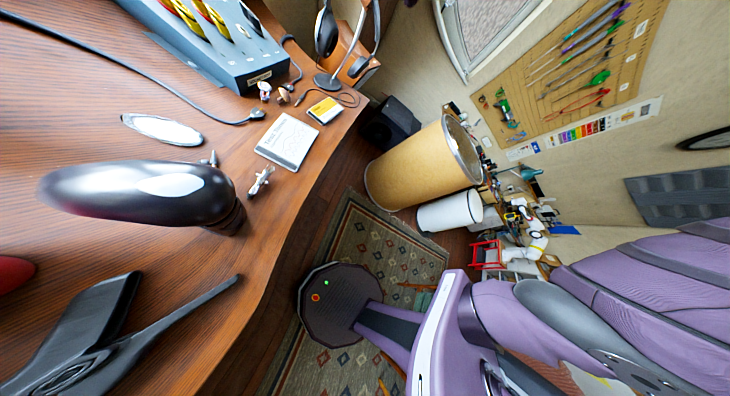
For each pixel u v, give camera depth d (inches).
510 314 12.79
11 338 7.62
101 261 8.20
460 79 53.71
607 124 57.89
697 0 44.40
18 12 9.97
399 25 47.24
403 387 48.90
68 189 5.35
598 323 11.52
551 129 58.93
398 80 63.17
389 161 54.21
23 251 7.92
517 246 105.24
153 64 11.14
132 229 8.59
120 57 10.65
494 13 47.43
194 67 12.05
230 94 12.76
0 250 7.85
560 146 63.93
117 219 5.71
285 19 22.62
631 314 10.66
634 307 10.66
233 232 9.84
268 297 34.91
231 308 9.37
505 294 14.10
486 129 67.00
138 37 11.37
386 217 65.45
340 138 19.37
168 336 8.41
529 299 13.05
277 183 13.93
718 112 56.54
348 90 22.80
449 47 47.28
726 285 9.42
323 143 17.84
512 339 12.87
